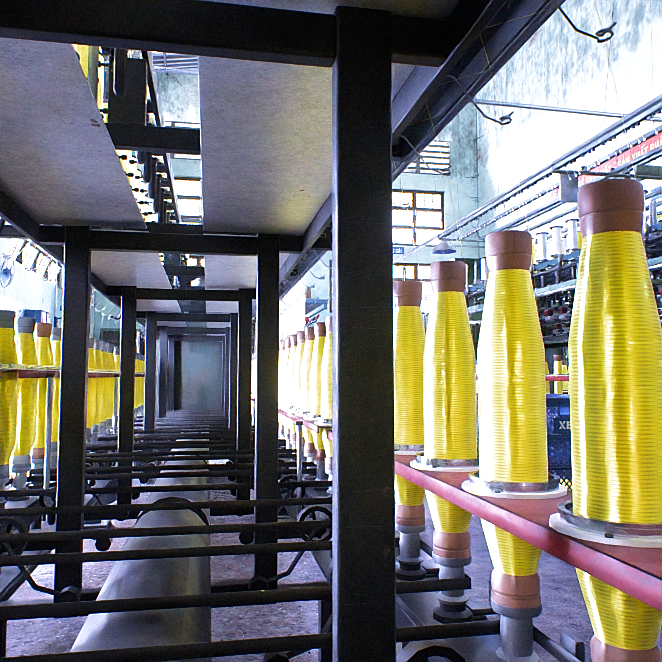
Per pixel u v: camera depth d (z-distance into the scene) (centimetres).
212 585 133.3
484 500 58.3
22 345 155.8
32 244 1039.6
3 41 59.9
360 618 50.5
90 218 126.9
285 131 81.8
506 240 63.6
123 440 216.5
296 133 82.5
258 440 136.9
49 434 158.3
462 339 79.0
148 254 164.2
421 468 77.7
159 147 137.8
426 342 81.1
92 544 273.7
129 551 90.4
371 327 52.4
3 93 70.9
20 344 155.8
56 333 189.8
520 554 60.9
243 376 225.6
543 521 49.8
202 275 312.7
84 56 159.0
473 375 79.5
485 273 481.1
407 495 94.4
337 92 53.6
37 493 139.0
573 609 197.5
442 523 78.3
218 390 485.5
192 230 226.1
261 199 113.2
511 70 1583.2
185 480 162.5
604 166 1203.1
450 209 1752.8
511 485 59.8
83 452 130.7
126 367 218.4
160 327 393.7
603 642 46.0
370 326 52.4
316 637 61.0
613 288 46.1
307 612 194.8
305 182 103.3
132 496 223.7
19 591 213.8
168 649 58.4
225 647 59.4
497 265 64.2
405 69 65.3
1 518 117.8
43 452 171.6
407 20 55.3
